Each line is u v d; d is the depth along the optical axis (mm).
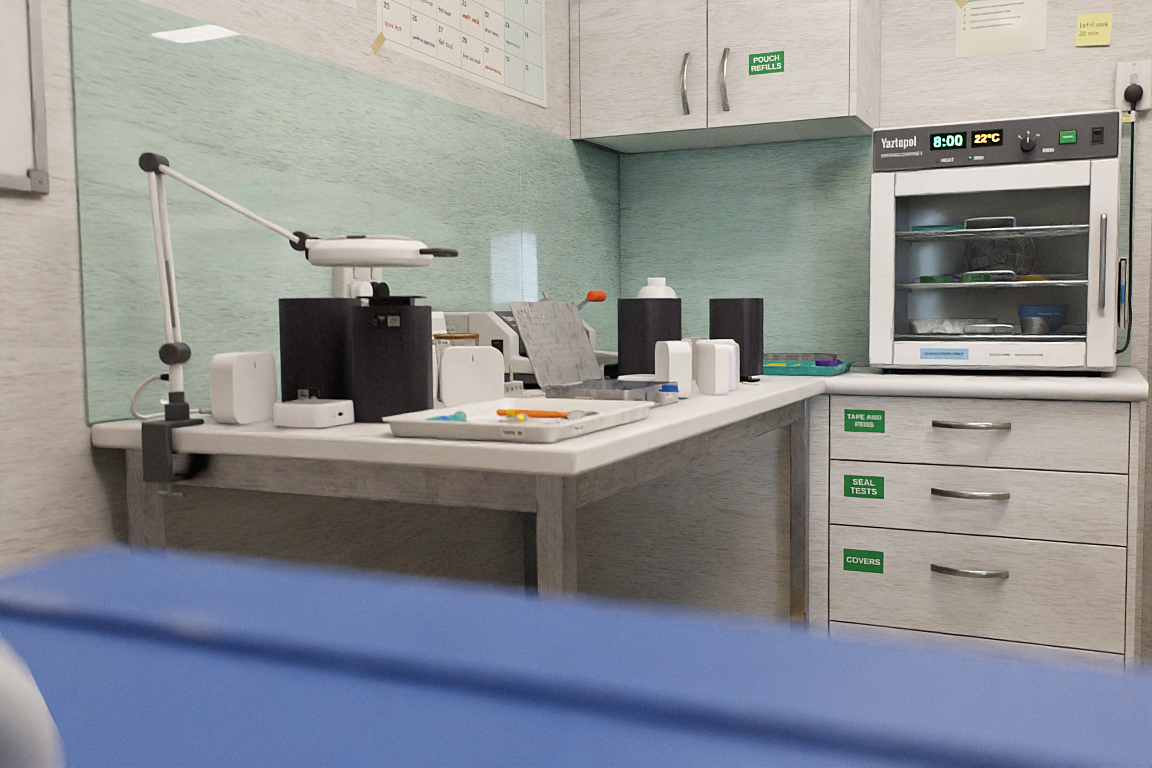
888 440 2318
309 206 1920
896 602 2333
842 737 140
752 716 145
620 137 2862
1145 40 2592
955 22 2768
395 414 1476
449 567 2379
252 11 1790
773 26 2635
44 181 1424
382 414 1476
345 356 1559
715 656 178
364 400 1476
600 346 3079
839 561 2379
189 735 147
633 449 1345
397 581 229
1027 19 2696
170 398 1463
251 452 1384
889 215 2398
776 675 168
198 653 182
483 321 2113
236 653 182
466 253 2406
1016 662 174
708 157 3060
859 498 2352
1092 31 2636
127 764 138
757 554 2457
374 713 154
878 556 2342
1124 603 2145
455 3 2353
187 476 1461
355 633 192
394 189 2153
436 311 2300
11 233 1400
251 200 1787
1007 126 2302
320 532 1975
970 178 2322
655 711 151
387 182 2131
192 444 1426
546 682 159
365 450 1308
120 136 1545
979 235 2706
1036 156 2282
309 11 1920
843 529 2371
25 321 1420
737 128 2738
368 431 1380
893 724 142
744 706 148
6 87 1379
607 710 154
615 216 3158
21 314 1415
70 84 1476
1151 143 2600
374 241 1357
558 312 1781
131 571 240
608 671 171
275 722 151
